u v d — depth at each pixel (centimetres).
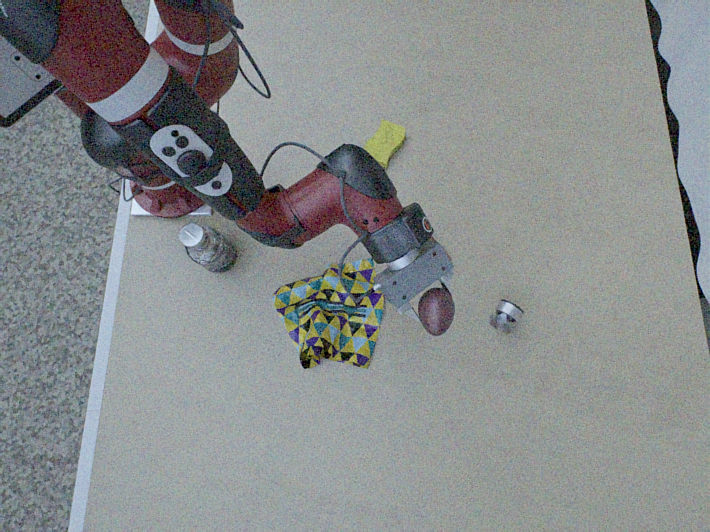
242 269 103.5
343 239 104.5
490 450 92.1
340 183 61.8
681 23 106.3
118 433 95.2
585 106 111.4
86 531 90.6
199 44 65.1
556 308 99.0
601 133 109.4
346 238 104.6
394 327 99.0
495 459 91.6
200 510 90.9
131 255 105.1
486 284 100.8
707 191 98.8
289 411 95.2
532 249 102.5
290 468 92.4
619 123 109.9
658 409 93.1
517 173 107.4
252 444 93.8
